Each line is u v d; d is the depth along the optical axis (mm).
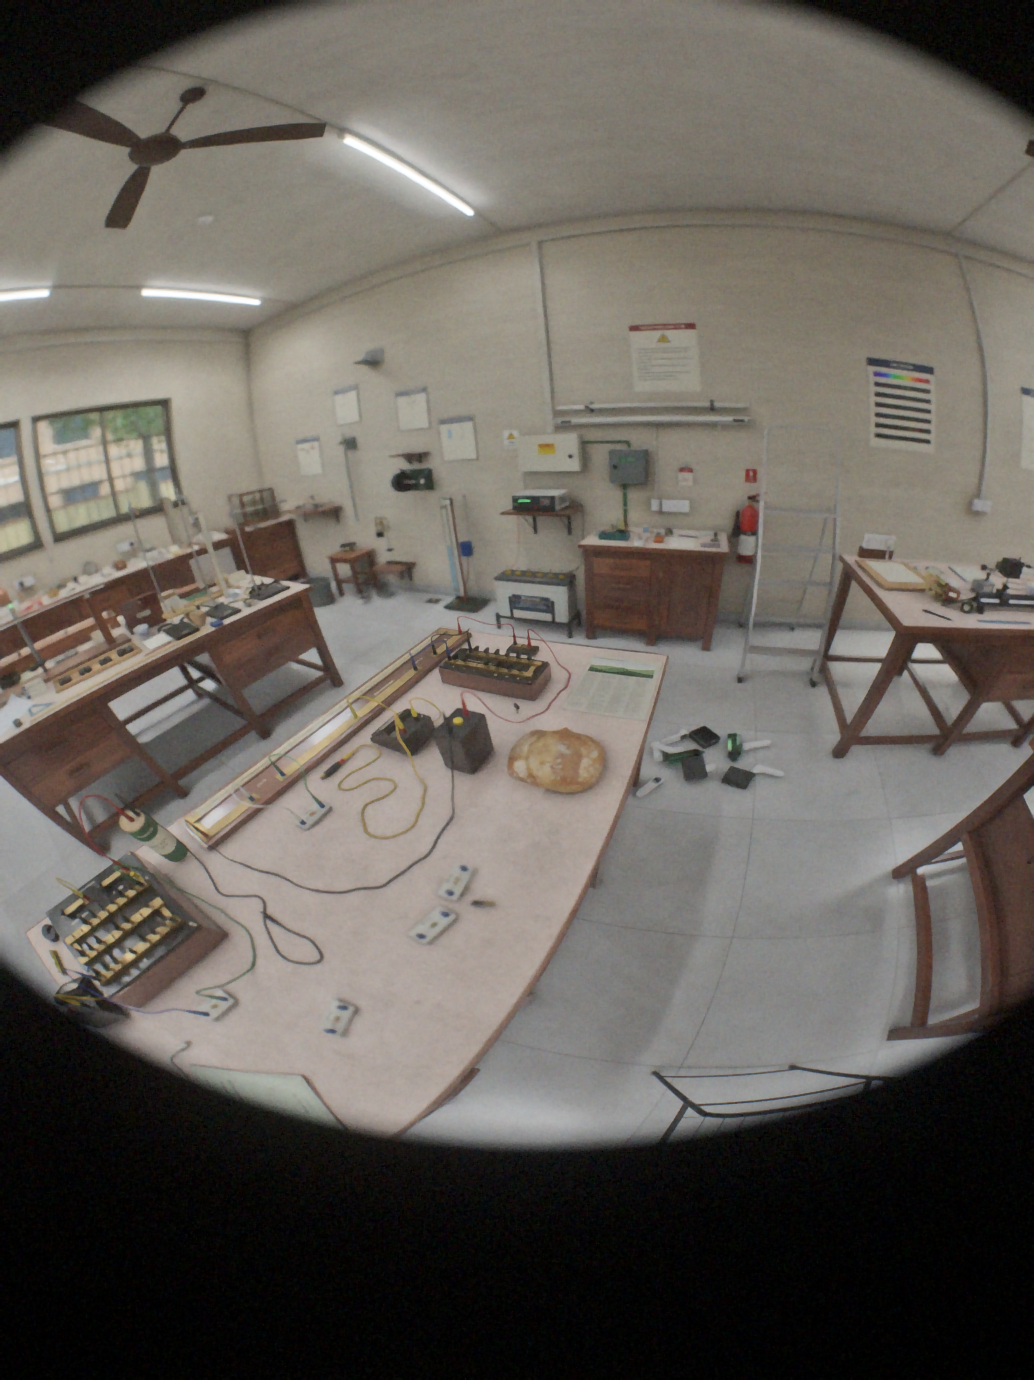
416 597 3630
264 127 336
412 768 778
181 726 1667
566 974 571
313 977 219
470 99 586
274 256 1849
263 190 991
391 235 1963
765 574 2597
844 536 2288
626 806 1325
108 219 425
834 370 1895
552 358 2502
